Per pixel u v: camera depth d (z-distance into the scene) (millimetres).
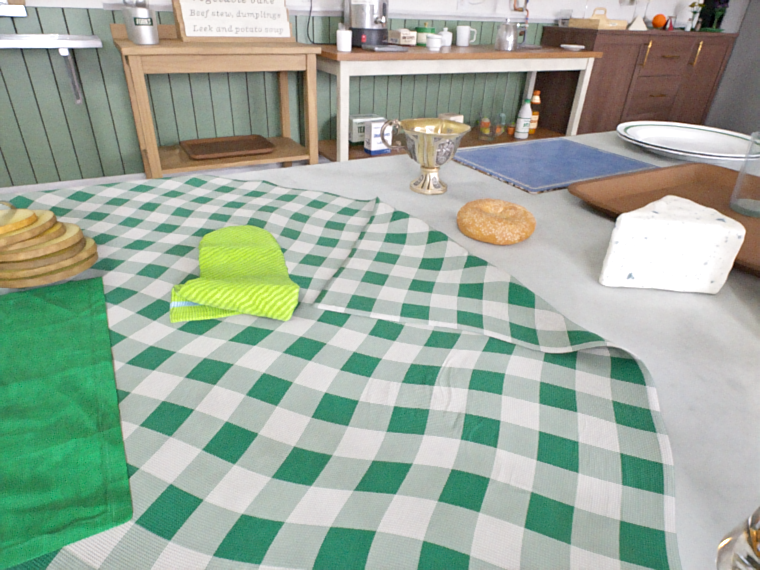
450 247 479
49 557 214
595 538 232
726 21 4563
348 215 573
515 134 3156
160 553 218
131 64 1919
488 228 510
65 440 269
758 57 4254
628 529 236
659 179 713
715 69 3765
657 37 3282
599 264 489
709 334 388
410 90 3089
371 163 768
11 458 257
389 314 390
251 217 554
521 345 361
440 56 2447
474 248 510
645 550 227
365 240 510
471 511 242
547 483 258
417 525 235
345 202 609
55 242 392
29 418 282
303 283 432
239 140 2603
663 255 426
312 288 425
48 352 334
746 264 457
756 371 349
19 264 374
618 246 426
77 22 2145
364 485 253
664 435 288
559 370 340
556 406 308
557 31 3257
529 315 391
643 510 245
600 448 280
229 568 213
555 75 3346
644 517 242
